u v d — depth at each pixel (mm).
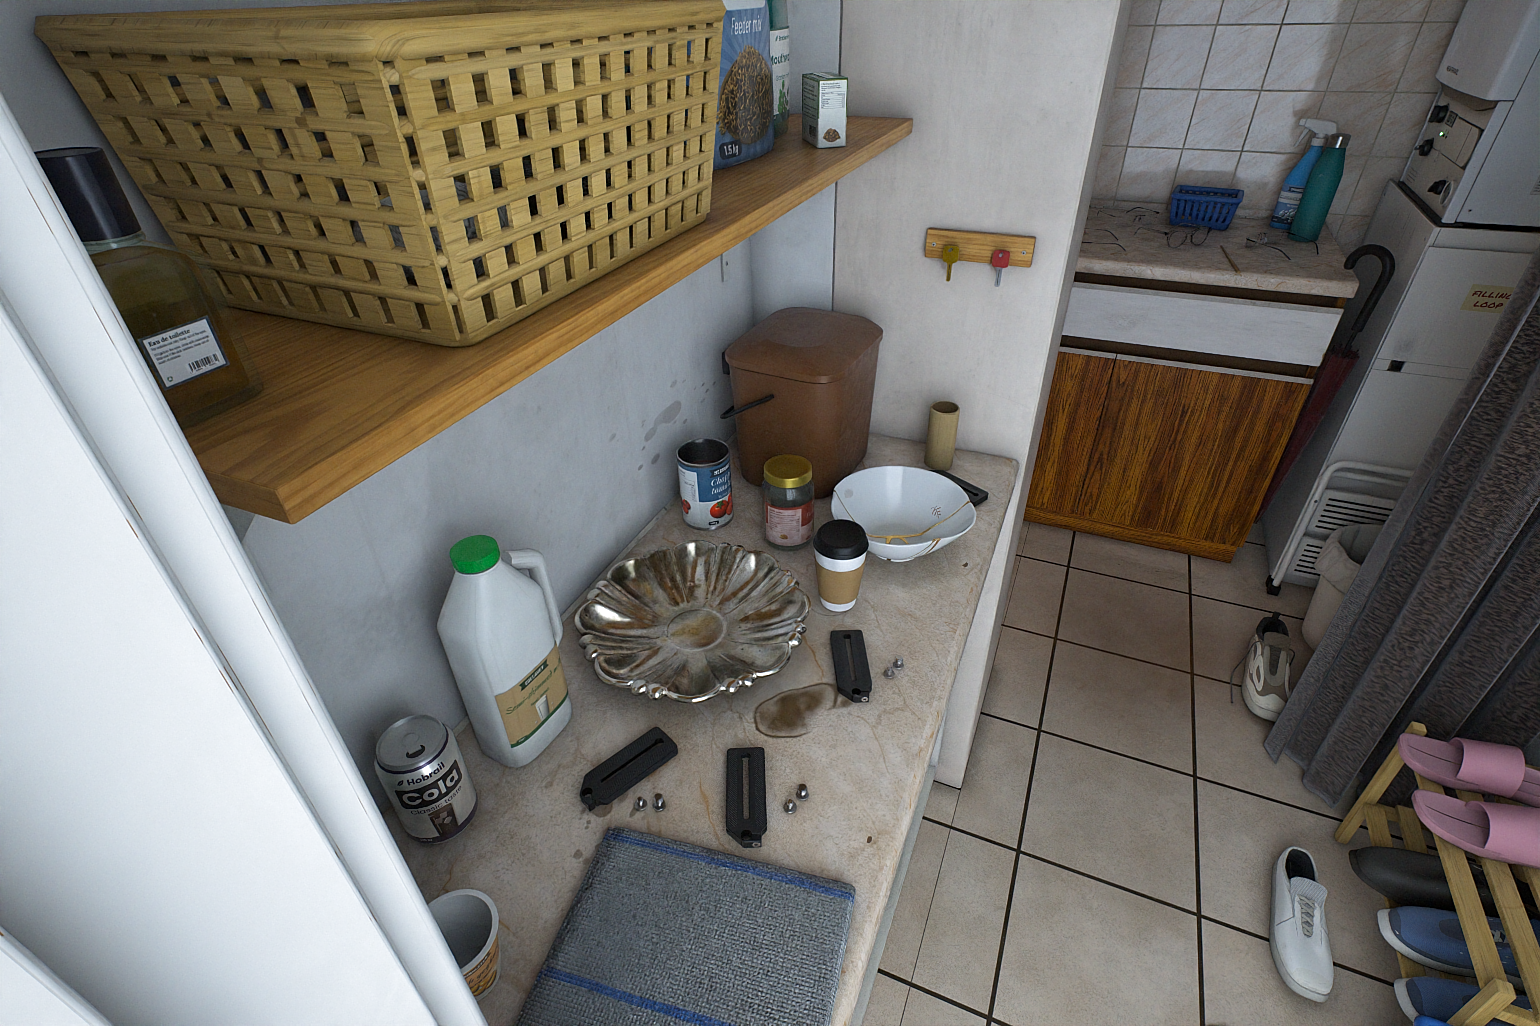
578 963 609
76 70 395
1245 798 1716
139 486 108
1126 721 1895
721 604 962
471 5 617
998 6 941
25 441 91
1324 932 1412
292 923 142
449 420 379
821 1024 572
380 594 686
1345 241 2232
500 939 640
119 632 104
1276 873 1542
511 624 696
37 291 94
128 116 401
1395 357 1889
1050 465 2382
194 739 117
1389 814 1544
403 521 692
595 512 981
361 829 161
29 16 398
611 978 600
